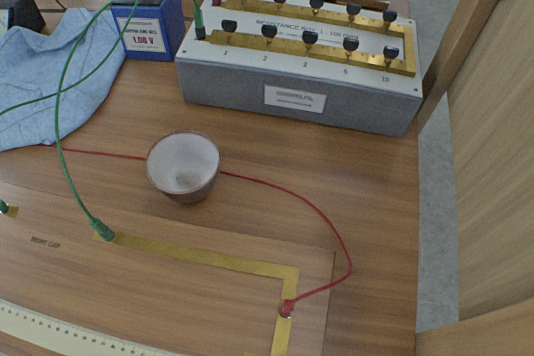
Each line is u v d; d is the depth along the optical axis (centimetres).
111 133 46.0
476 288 30.0
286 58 41.5
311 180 44.1
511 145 28.4
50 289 33.2
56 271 34.2
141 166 43.9
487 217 30.6
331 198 43.1
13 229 35.9
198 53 41.3
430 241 125.9
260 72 41.0
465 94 39.4
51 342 30.6
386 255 40.0
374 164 45.6
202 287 34.5
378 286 38.3
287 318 33.4
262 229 40.9
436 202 133.5
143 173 43.5
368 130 46.6
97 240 36.1
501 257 27.1
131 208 41.2
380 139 47.5
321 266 36.1
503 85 30.8
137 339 31.8
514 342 20.0
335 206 42.6
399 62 41.1
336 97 42.4
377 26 44.1
